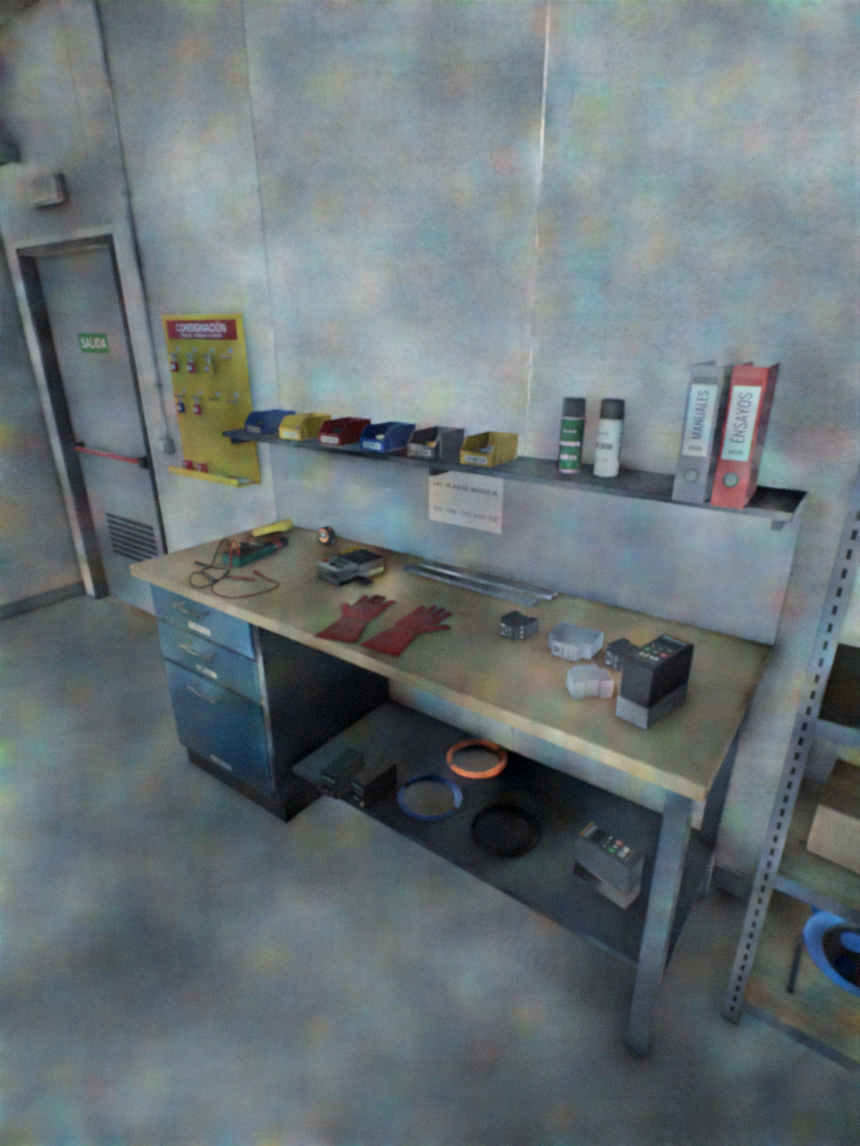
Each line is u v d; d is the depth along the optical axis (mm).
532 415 1916
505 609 1891
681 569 1755
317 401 2438
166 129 2474
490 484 2044
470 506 2119
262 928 1895
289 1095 1485
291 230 2255
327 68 1971
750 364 1431
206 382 2770
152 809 2364
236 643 2046
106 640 3641
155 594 2272
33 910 1958
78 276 3275
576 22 1531
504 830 1959
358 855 2153
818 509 1540
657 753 1252
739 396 1314
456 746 2325
